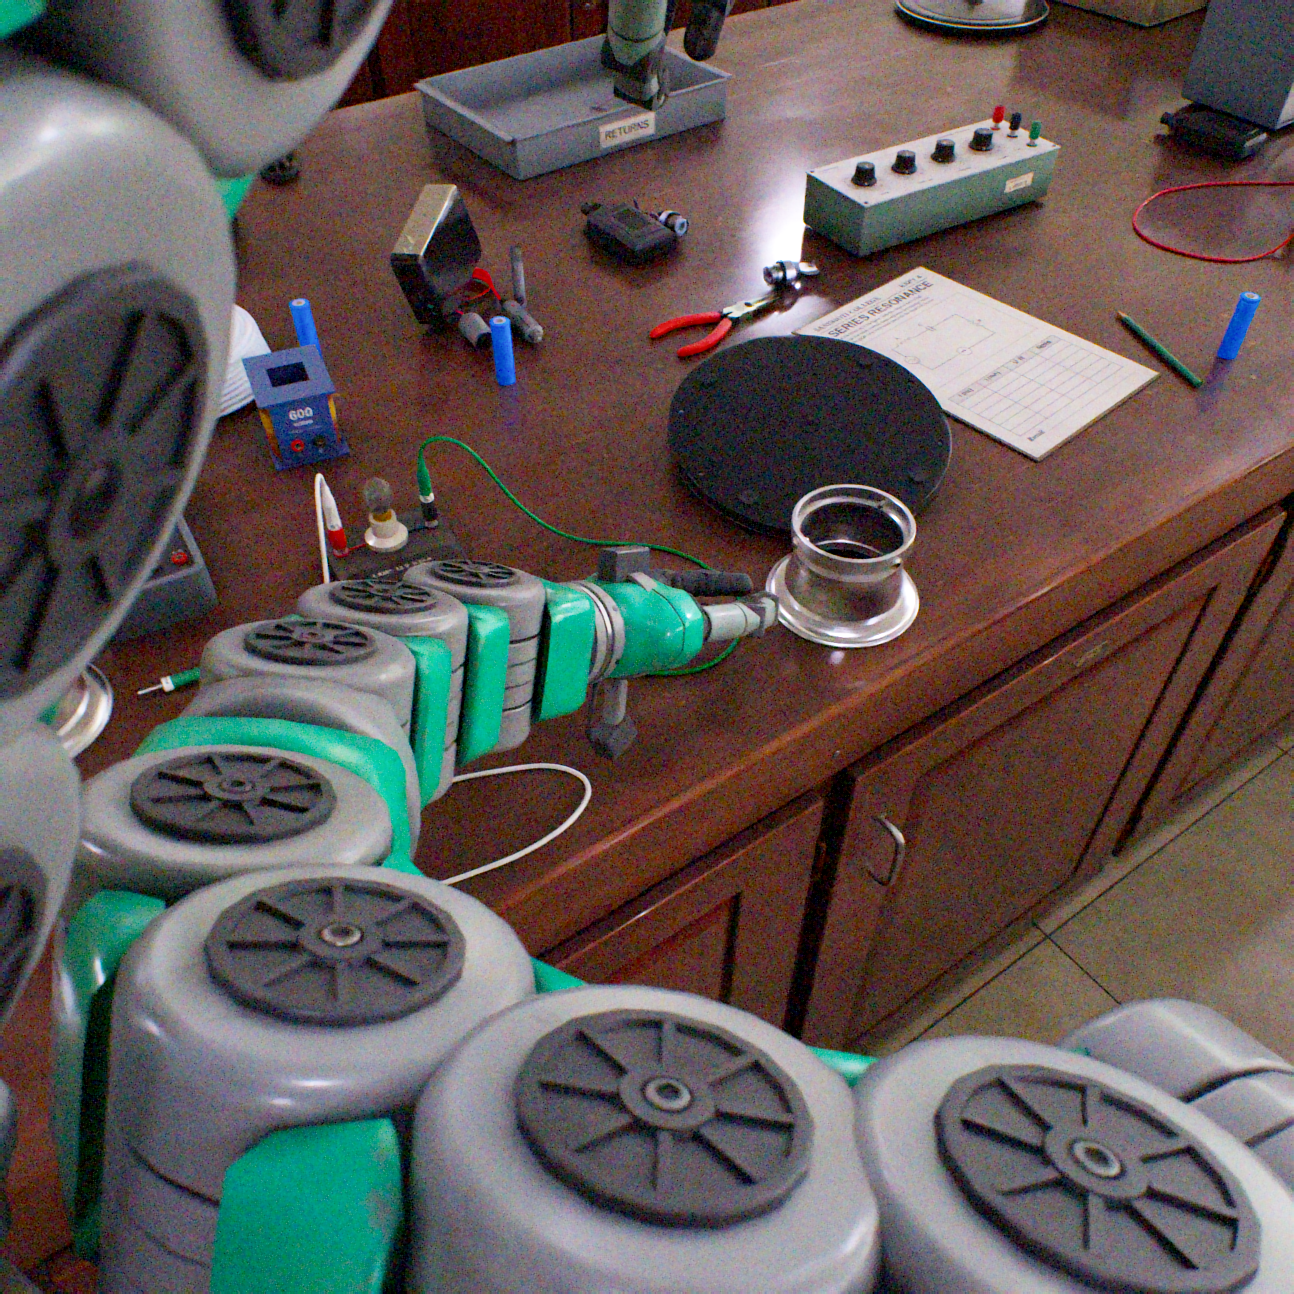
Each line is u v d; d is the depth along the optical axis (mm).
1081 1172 195
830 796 965
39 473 114
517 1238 168
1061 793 1291
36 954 176
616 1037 214
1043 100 1634
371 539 912
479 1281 168
